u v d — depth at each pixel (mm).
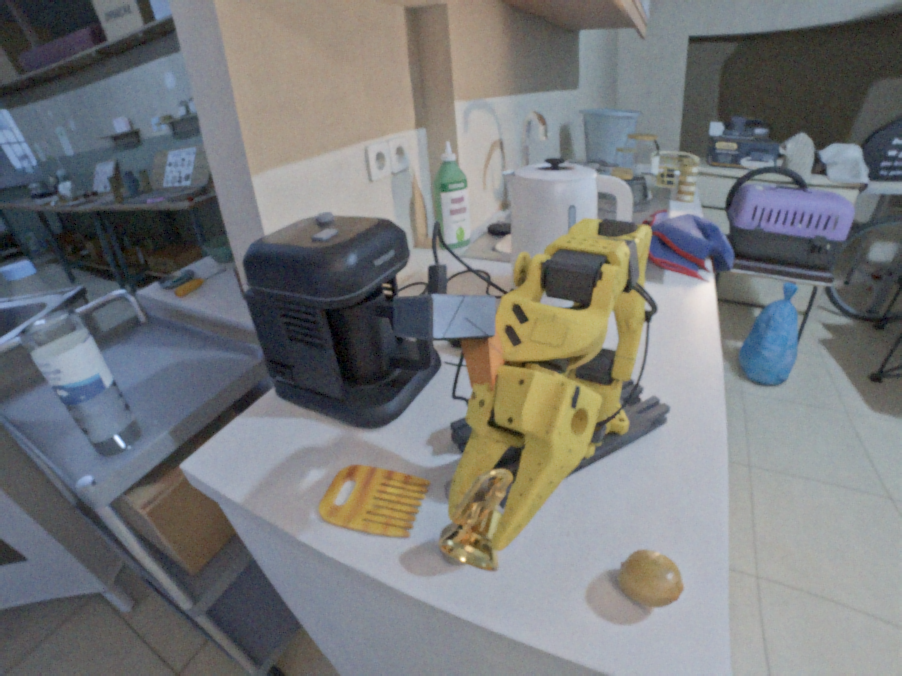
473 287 914
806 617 997
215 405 707
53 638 1098
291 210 753
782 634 970
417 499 465
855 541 1153
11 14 4221
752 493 1359
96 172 3808
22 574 1003
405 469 504
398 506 451
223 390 718
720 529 385
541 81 1605
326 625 692
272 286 519
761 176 2080
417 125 1058
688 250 942
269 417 601
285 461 525
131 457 575
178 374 804
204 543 790
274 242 525
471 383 269
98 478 567
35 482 924
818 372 1872
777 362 1730
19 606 1185
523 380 235
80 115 3587
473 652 436
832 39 2844
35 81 3434
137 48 2789
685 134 3683
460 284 932
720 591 332
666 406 509
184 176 3041
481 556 225
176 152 3104
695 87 3437
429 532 427
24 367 942
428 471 499
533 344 247
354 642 668
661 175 1643
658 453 485
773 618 1004
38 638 1102
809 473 1388
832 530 1191
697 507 412
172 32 2563
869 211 3088
